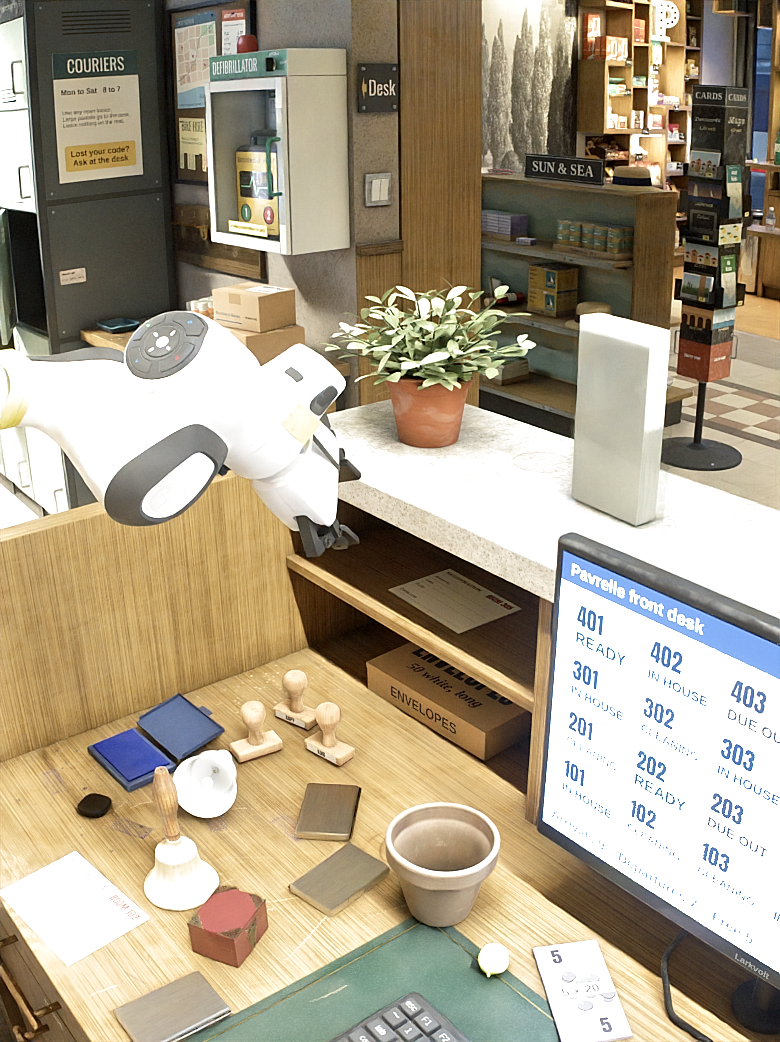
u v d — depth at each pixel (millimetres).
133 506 827
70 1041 1097
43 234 3168
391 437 1392
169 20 3139
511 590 1370
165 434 817
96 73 3093
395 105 2628
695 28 8608
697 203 4098
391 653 1447
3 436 4002
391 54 2588
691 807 834
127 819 1177
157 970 959
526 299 5128
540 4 7722
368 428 1429
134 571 1321
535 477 1250
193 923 965
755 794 775
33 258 3554
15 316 3532
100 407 845
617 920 1019
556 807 977
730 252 4145
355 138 2604
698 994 917
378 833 1160
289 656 1529
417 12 2600
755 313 7447
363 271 2741
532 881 1080
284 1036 886
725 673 773
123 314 3437
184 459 820
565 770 953
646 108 8446
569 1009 903
